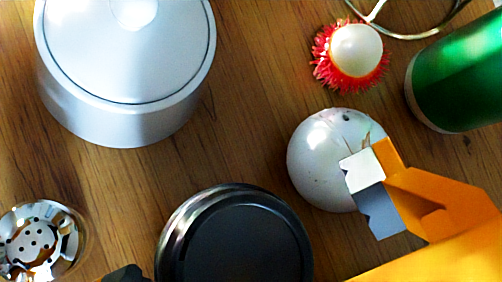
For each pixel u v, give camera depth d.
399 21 0.360
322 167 0.271
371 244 0.321
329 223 0.314
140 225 0.277
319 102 0.327
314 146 0.274
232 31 0.316
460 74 0.287
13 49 0.272
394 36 0.353
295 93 0.323
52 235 0.183
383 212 0.119
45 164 0.267
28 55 0.274
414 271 0.080
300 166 0.277
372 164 0.120
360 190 0.115
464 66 0.283
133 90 0.224
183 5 0.236
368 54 0.297
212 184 0.294
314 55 0.322
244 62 0.315
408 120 0.347
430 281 0.077
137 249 0.274
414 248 0.331
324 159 0.271
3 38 0.271
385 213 0.119
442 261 0.078
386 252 0.324
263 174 0.306
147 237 0.277
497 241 0.076
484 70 0.270
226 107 0.306
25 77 0.271
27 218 0.182
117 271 0.143
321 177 0.271
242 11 0.321
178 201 0.286
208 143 0.298
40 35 0.220
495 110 0.284
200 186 0.292
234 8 0.319
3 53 0.270
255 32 0.321
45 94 0.253
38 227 0.181
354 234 0.319
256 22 0.323
